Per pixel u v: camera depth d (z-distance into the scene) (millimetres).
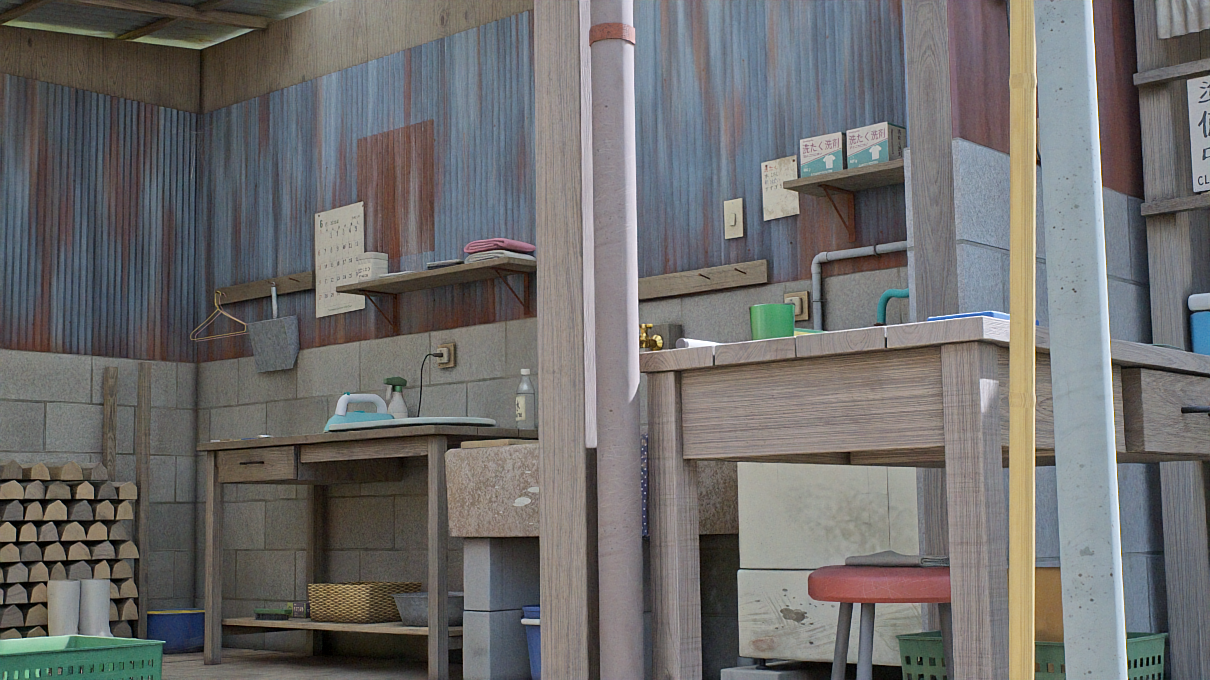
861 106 4655
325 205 6341
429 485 4995
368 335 6084
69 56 6535
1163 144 3502
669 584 2156
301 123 6489
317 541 6107
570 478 2185
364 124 6205
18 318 6256
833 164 4532
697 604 2173
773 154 4857
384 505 5947
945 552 2953
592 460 2182
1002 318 1930
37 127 6385
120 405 6552
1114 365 2182
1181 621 3396
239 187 6743
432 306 5861
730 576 4839
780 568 4082
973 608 1848
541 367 2239
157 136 6803
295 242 6454
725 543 4861
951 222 2997
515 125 5634
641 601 2124
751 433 2101
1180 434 2285
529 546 4942
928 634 2585
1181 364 2284
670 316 5078
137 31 6742
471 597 4848
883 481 3893
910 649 2496
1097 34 3524
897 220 4548
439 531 4961
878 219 4592
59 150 6450
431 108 5948
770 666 4213
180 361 6783
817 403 2034
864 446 1982
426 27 6014
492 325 5627
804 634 4015
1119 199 3521
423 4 6036
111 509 6091
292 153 6517
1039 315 3184
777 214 4818
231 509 6597
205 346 6817
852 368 2003
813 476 4033
